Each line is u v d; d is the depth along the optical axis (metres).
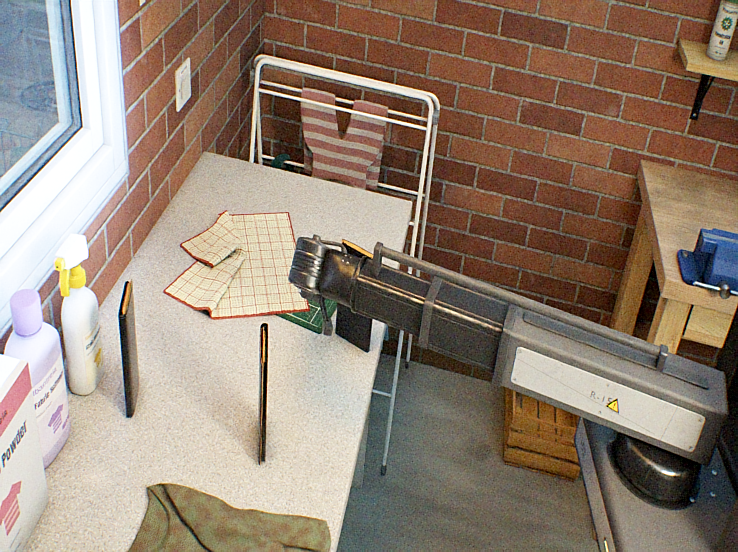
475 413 2.953
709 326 2.171
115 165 1.662
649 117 2.504
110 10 1.538
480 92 2.580
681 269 2.090
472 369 3.079
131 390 1.432
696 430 1.192
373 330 1.722
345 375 1.608
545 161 2.640
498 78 2.547
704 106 2.455
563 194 2.679
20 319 1.230
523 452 2.740
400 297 1.309
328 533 1.307
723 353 1.436
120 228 1.717
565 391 1.248
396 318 1.330
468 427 2.895
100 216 1.611
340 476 1.415
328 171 2.492
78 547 1.247
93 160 1.587
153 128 1.818
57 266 1.324
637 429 1.229
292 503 1.359
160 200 1.926
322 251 1.362
